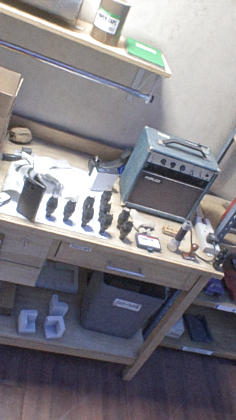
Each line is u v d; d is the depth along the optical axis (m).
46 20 1.372
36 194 1.329
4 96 1.323
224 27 1.610
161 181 1.608
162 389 2.148
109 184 1.686
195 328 2.403
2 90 1.495
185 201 1.682
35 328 1.896
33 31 1.575
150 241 1.543
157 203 1.680
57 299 1.978
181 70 1.708
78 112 1.796
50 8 1.345
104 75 1.700
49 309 1.999
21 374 1.913
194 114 1.838
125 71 1.695
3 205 1.398
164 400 2.103
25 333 1.856
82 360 2.093
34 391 1.876
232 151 1.974
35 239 1.461
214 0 1.547
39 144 1.791
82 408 1.903
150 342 1.906
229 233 1.886
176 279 1.639
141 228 1.585
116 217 1.604
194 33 1.618
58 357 2.053
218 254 1.564
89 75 1.492
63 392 1.926
